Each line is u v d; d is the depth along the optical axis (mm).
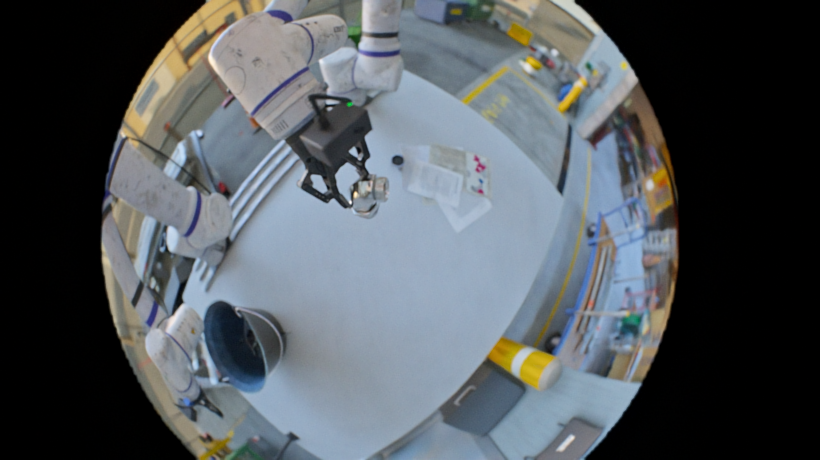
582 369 1209
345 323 662
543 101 2057
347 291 686
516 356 617
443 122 849
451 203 760
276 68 140
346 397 596
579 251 1545
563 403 401
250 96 149
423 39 2234
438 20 2369
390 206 753
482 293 694
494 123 1819
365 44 484
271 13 143
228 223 542
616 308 1366
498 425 663
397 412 585
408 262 713
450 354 644
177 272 840
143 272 668
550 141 1844
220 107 1904
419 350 648
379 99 872
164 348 127
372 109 855
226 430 890
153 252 780
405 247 723
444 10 2027
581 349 979
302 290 681
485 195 773
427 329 665
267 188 741
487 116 1836
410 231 736
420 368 632
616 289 1435
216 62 90
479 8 2173
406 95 883
